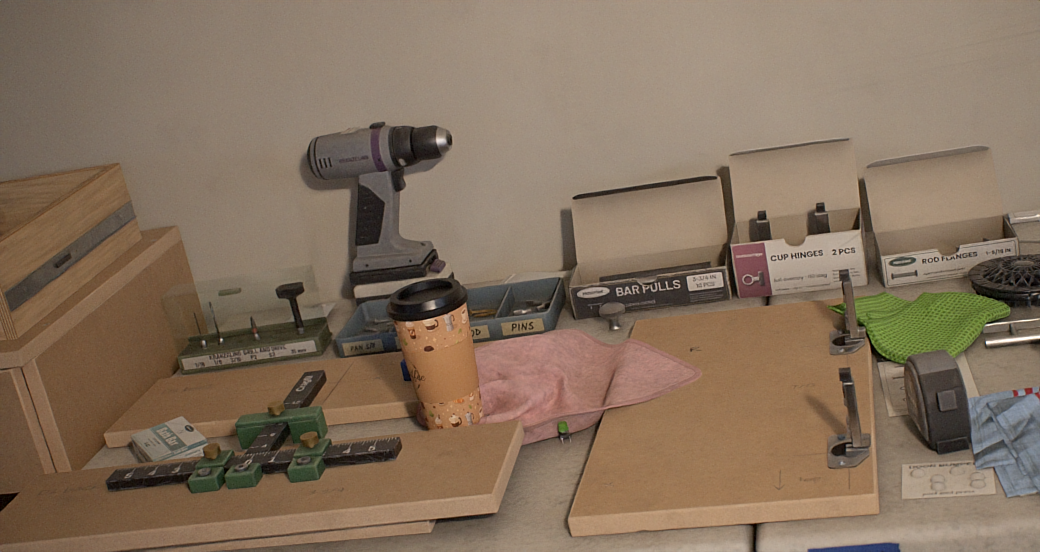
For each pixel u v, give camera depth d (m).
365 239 1.890
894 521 1.169
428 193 1.956
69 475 1.496
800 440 1.293
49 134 2.018
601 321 1.725
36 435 1.637
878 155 1.837
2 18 1.969
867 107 1.818
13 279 1.642
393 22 1.881
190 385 1.736
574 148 1.900
